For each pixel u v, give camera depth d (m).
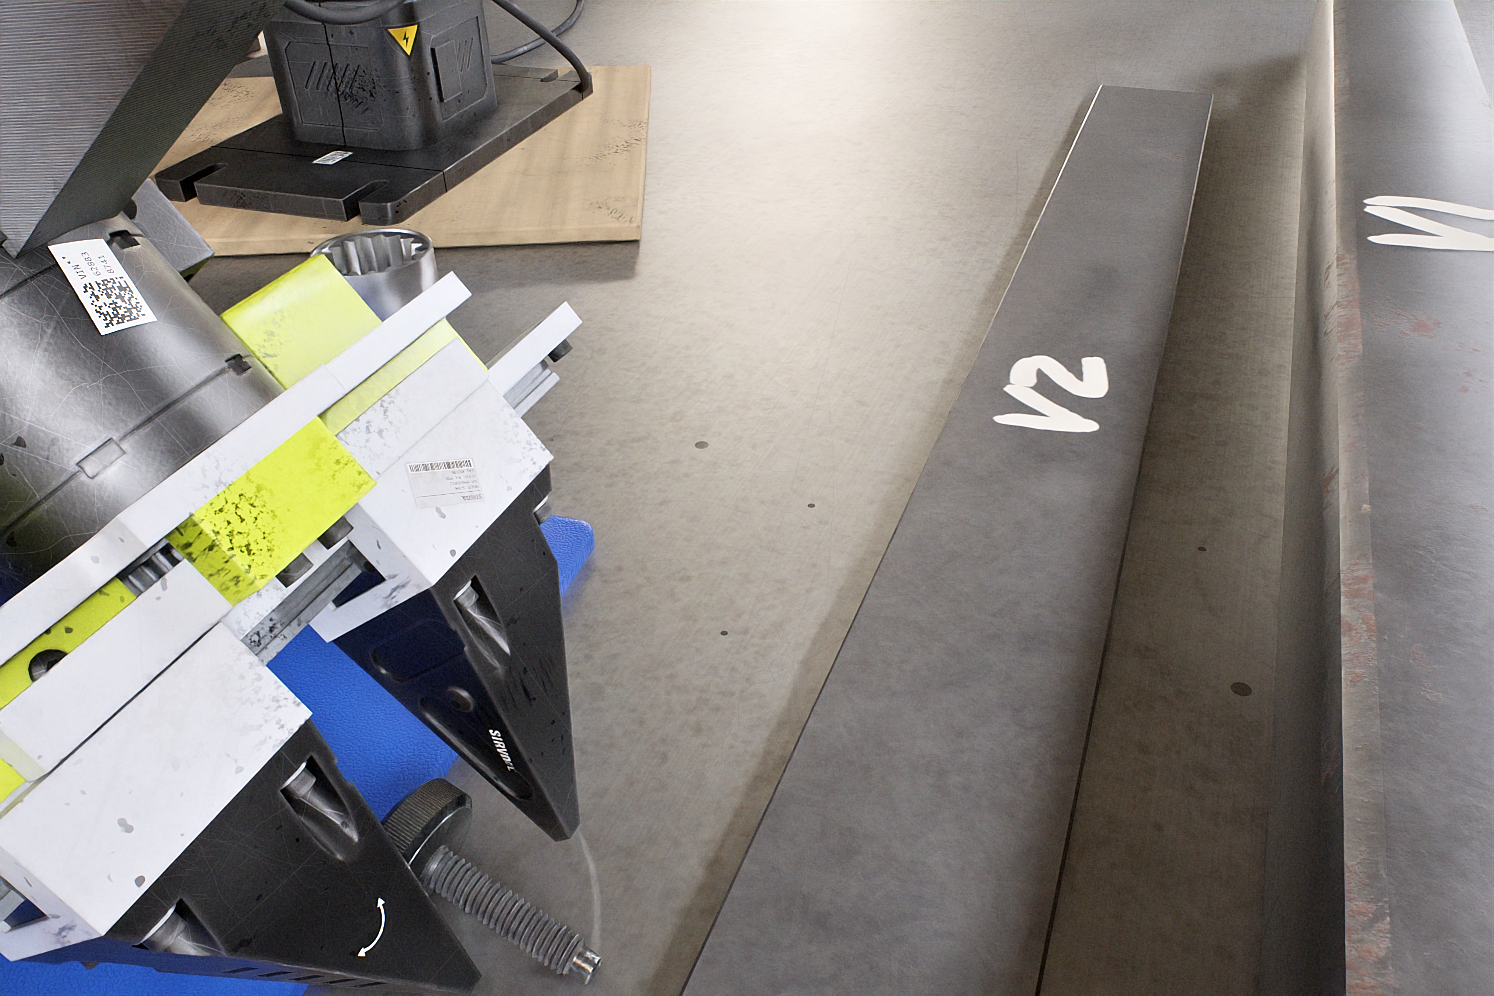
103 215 0.182
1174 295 0.438
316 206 0.516
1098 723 0.275
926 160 0.590
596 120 0.625
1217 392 0.398
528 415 0.394
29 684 0.167
